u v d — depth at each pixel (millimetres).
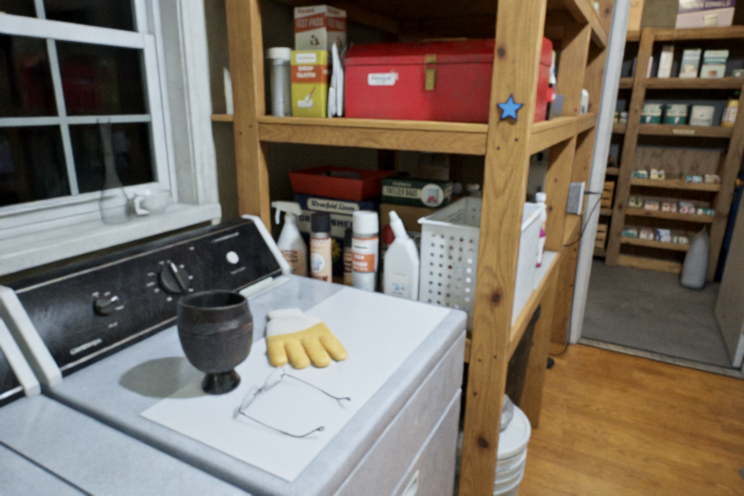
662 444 2115
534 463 1992
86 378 880
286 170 1828
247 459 686
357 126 1224
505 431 1488
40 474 652
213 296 875
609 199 4340
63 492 623
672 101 4280
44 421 763
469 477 1329
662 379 2614
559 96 1664
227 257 1271
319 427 724
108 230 1181
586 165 2663
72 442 718
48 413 782
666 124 4018
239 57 1340
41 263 1051
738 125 3735
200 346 778
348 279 1489
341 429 755
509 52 1017
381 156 2220
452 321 1130
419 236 1491
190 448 710
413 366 937
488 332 1196
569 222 2444
